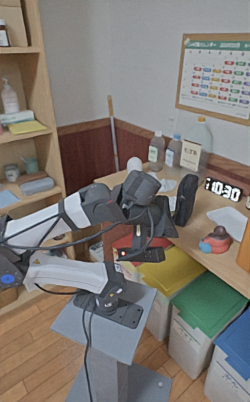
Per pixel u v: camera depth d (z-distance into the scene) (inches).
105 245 57.74
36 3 36.11
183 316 42.58
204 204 41.27
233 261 30.78
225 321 41.82
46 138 49.84
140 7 48.71
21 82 50.36
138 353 54.13
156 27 47.30
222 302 44.60
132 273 54.42
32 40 40.18
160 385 48.35
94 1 52.96
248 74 36.90
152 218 21.30
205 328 40.82
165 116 52.82
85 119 63.64
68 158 65.20
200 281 48.67
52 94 56.04
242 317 42.42
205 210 39.84
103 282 24.84
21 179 52.24
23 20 40.38
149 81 53.16
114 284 25.38
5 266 20.43
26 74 47.06
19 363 52.48
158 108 53.65
